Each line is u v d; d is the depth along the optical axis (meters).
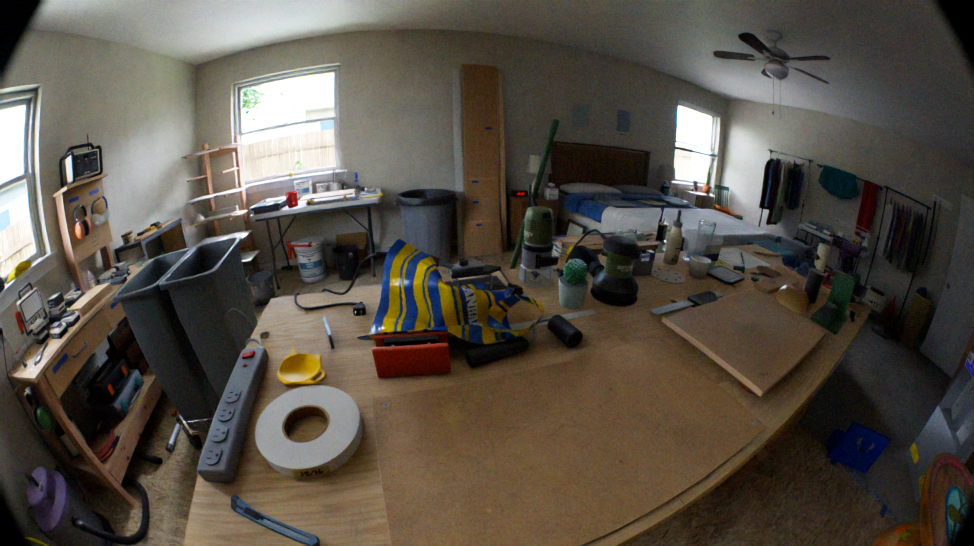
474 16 2.339
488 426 0.436
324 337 0.624
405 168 3.227
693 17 1.629
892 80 0.669
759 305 0.685
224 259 1.010
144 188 1.520
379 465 0.364
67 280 0.709
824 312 0.607
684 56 2.647
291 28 1.955
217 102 2.215
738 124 4.018
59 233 0.620
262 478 0.314
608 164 3.866
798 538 0.637
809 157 2.932
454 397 0.488
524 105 3.307
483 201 3.388
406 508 0.312
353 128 2.880
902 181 1.493
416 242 3.093
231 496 0.267
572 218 3.458
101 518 0.378
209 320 0.947
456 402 0.478
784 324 0.594
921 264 1.375
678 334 0.647
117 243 1.229
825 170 2.626
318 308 0.728
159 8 0.691
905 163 1.367
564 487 0.342
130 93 1.060
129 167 1.281
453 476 0.358
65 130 0.495
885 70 0.651
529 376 0.535
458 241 3.498
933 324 1.124
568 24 2.414
